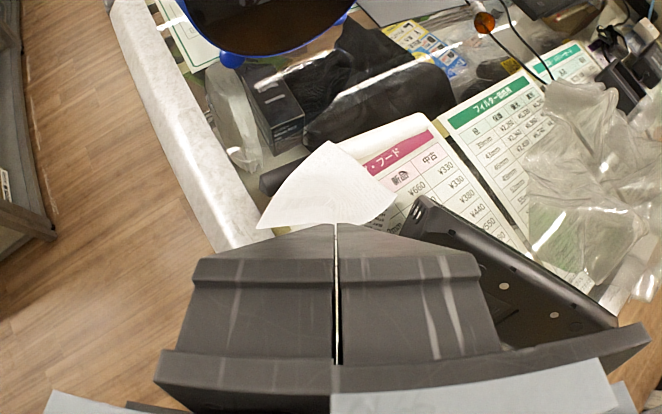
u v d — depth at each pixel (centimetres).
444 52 71.1
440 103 60.8
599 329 14.4
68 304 93.2
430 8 29.6
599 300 21.7
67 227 101.8
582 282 23.1
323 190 16.2
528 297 15.1
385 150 24.5
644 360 112.2
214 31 18.8
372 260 5.4
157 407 5.4
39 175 106.1
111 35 133.1
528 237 23.7
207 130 22.1
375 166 23.9
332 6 23.3
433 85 58.9
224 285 5.2
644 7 40.5
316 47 142.6
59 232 100.7
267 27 21.4
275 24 21.6
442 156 25.0
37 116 114.2
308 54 140.6
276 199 17.1
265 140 57.1
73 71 123.9
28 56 124.0
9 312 87.1
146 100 23.5
